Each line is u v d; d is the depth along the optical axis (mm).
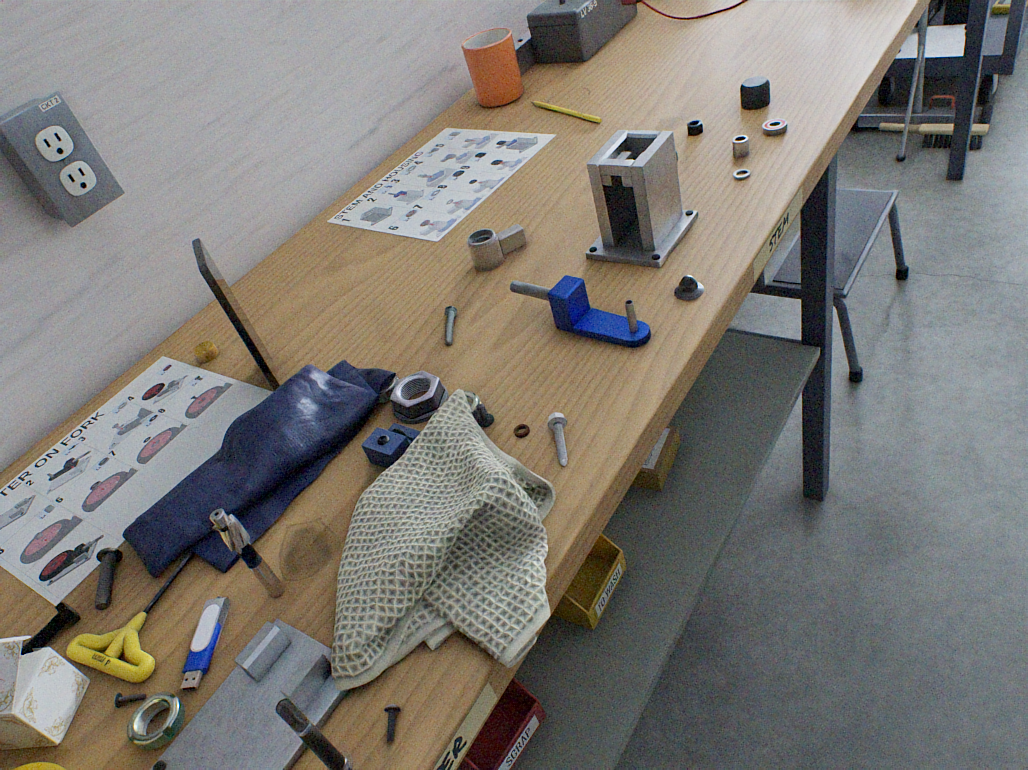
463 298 866
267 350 892
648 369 701
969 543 1419
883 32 1081
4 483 833
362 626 539
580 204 952
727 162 934
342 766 471
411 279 925
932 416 1647
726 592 1471
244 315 820
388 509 613
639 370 704
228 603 624
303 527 668
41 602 684
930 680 1265
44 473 826
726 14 1283
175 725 546
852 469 1601
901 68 2459
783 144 930
